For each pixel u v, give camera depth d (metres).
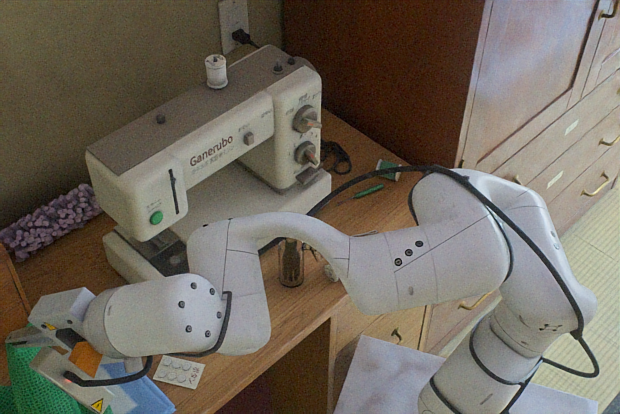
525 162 1.815
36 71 1.313
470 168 1.594
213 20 1.549
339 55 1.605
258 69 1.303
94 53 1.381
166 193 1.174
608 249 2.382
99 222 1.461
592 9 1.634
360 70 1.581
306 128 1.319
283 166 1.360
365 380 1.470
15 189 1.413
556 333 0.952
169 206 1.196
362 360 1.499
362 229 1.458
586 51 1.721
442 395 1.065
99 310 0.817
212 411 1.218
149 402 1.208
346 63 1.602
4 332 1.267
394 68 1.505
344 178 1.548
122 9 1.374
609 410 2.017
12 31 1.242
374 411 1.427
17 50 1.266
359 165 1.574
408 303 0.834
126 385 1.227
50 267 1.388
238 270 0.822
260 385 1.564
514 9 1.373
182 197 1.208
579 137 2.012
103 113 1.469
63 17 1.296
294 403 1.753
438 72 1.425
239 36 1.584
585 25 1.653
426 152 1.565
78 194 1.440
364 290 0.817
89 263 1.395
